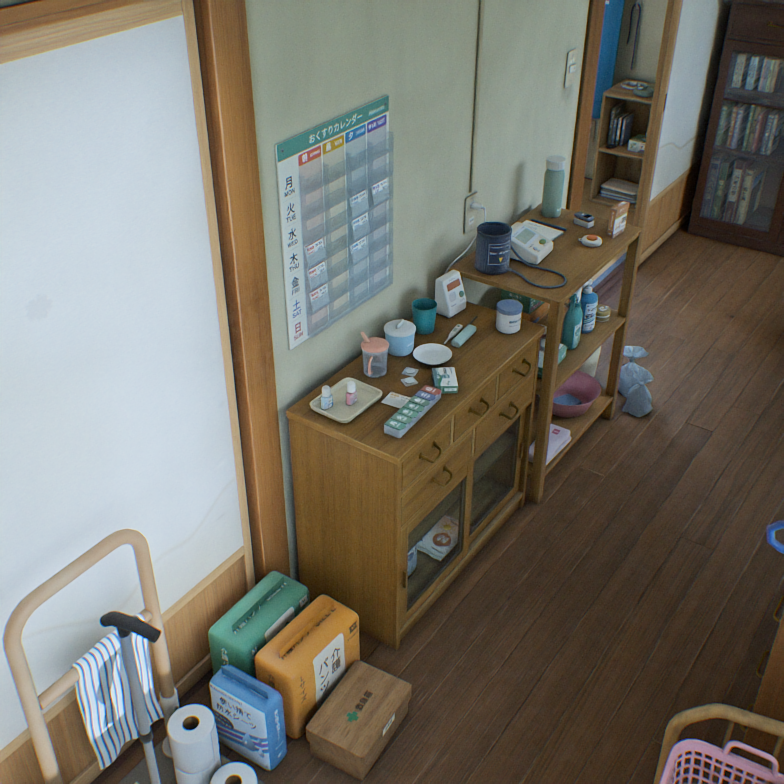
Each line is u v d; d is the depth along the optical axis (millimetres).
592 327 3646
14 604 2189
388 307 3123
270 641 2707
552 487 3665
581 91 3806
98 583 2400
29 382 2020
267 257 2526
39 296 1971
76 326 2076
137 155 2066
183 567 2669
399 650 3015
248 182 2347
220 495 2704
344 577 2994
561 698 2870
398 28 2685
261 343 2595
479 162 3320
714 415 4055
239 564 2914
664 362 4393
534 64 3425
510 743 2743
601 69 5629
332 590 3064
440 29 2859
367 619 3027
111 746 2429
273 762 2647
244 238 2400
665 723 2802
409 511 2765
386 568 2850
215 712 2657
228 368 2550
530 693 2884
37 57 1797
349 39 2522
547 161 3553
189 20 2067
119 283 2139
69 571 2124
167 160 2141
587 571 3301
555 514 3539
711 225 5416
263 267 2499
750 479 3711
